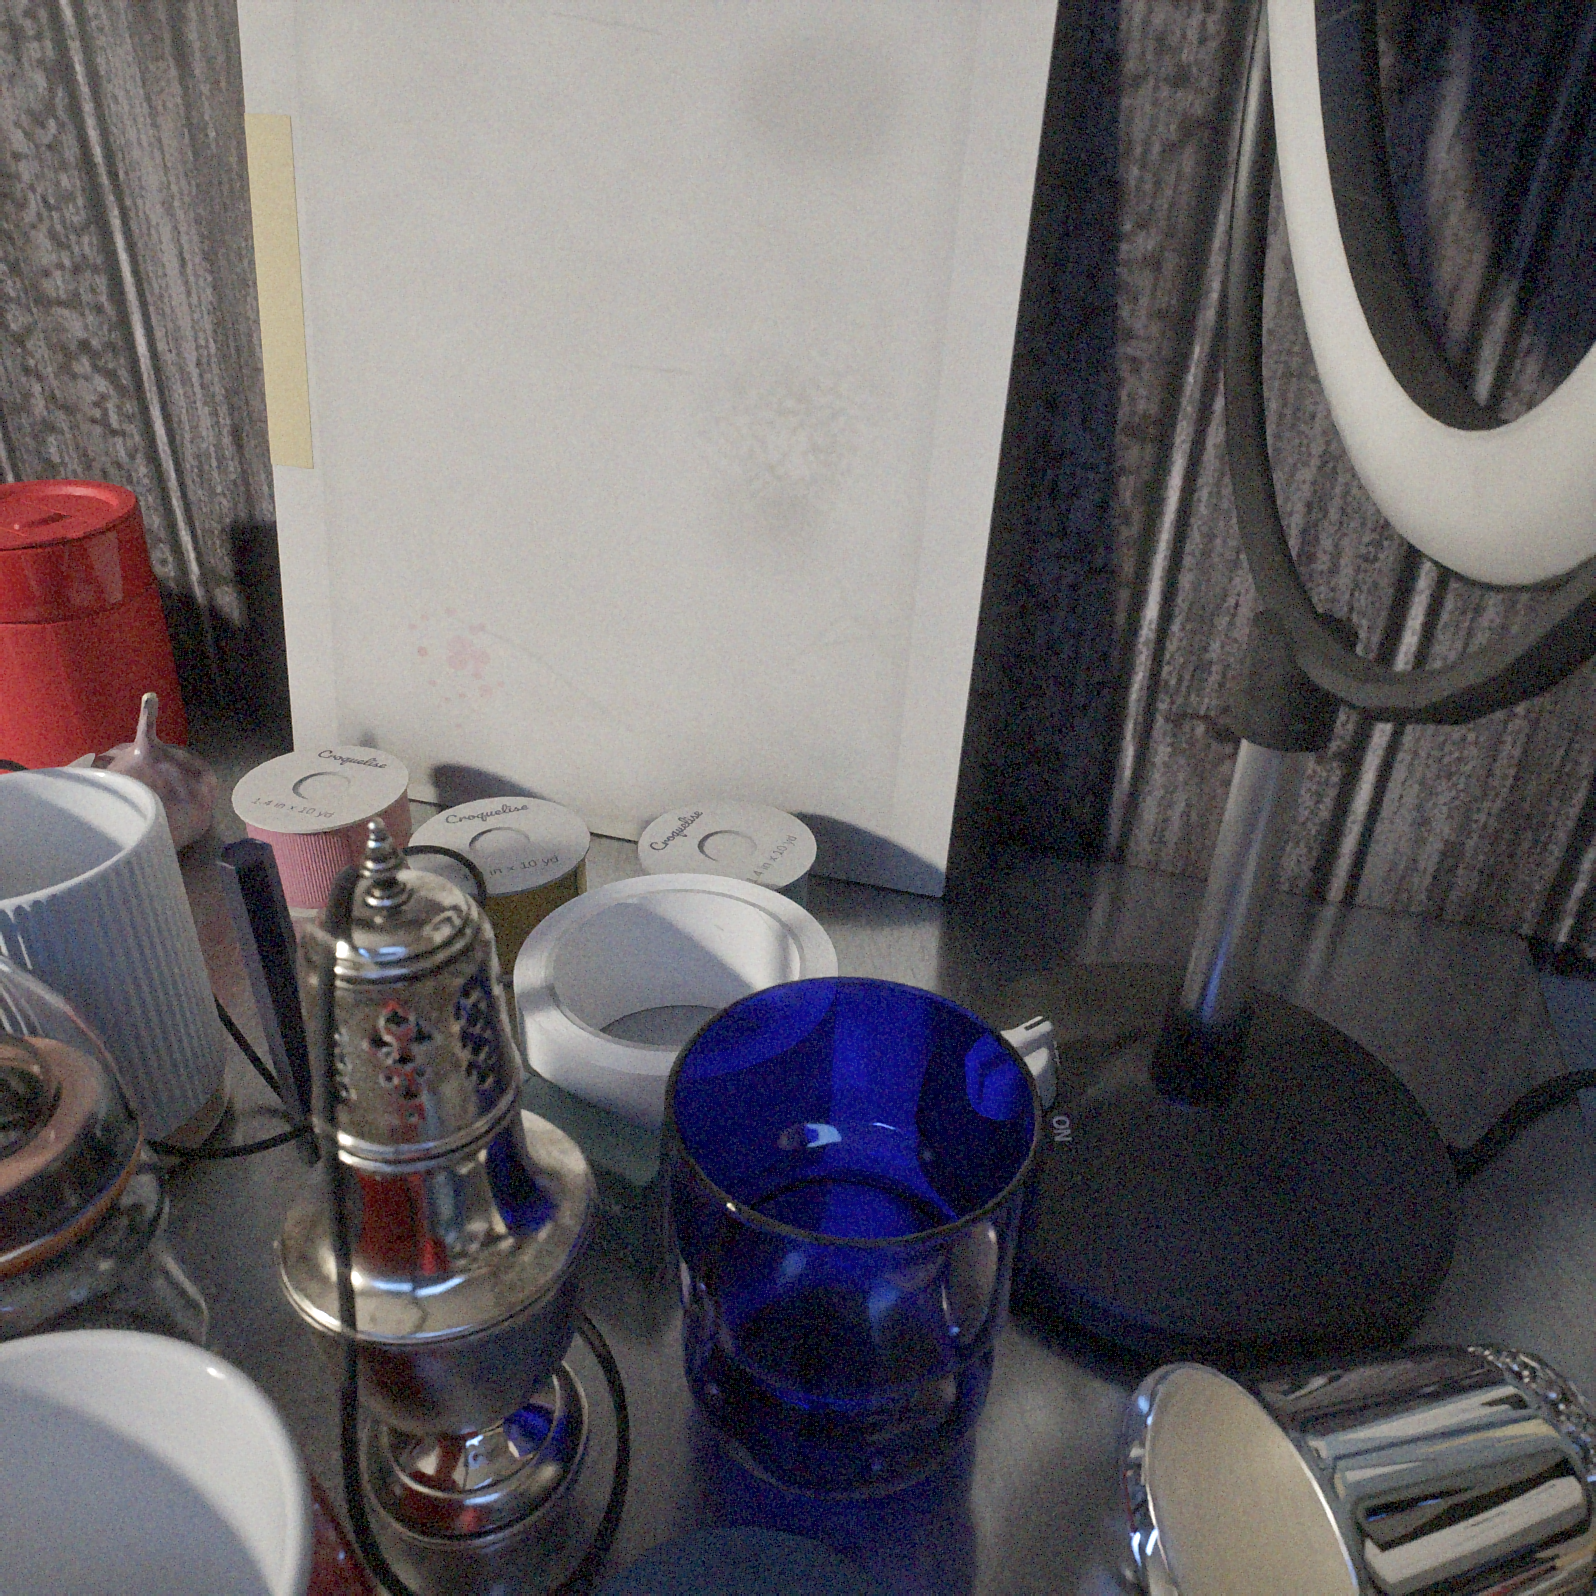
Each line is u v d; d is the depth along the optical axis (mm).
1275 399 457
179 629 657
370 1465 302
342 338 506
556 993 385
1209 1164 365
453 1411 262
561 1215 269
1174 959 488
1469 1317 352
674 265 461
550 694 534
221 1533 238
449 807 568
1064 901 519
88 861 390
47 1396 229
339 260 495
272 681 655
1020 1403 326
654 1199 348
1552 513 216
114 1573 247
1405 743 505
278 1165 388
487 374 494
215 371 575
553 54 447
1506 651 201
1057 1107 386
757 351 463
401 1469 296
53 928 326
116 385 594
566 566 513
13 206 564
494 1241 256
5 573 494
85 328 584
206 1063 385
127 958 345
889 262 440
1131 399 471
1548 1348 345
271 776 508
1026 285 462
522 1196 262
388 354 503
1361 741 509
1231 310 379
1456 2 390
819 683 500
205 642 656
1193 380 461
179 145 528
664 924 437
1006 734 552
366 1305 249
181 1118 377
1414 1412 259
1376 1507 239
